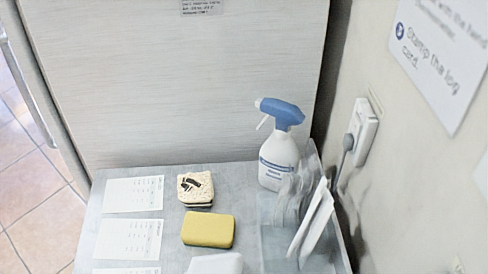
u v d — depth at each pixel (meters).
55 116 0.768
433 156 0.423
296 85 0.761
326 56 0.870
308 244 0.582
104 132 0.809
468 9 0.322
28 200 1.775
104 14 0.608
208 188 0.744
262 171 0.761
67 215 1.715
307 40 0.685
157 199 0.769
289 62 0.719
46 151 2.056
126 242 0.687
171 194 0.781
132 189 0.788
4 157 2.013
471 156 0.345
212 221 0.692
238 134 0.850
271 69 0.727
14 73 0.714
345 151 0.678
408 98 0.481
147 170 0.833
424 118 0.441
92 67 0.683
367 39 0.609
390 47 0.516
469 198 0.349
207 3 0.615
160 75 0.714
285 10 0.637
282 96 0.780
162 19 0.628
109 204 0.756
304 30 0.669
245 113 0.805
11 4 0.572
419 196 0.461
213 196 0.734
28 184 1.859
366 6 0.597
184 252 0.675
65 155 0.854
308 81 0.756
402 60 0.483
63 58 0.660
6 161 1.988
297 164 0.721
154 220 0.728
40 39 0.624
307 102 0.797
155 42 0.660
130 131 0.814
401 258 0.515
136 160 0.884
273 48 0.693
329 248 0.675
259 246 0.686
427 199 0.440
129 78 0.711
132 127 0.805
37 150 2.062
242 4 0.622
